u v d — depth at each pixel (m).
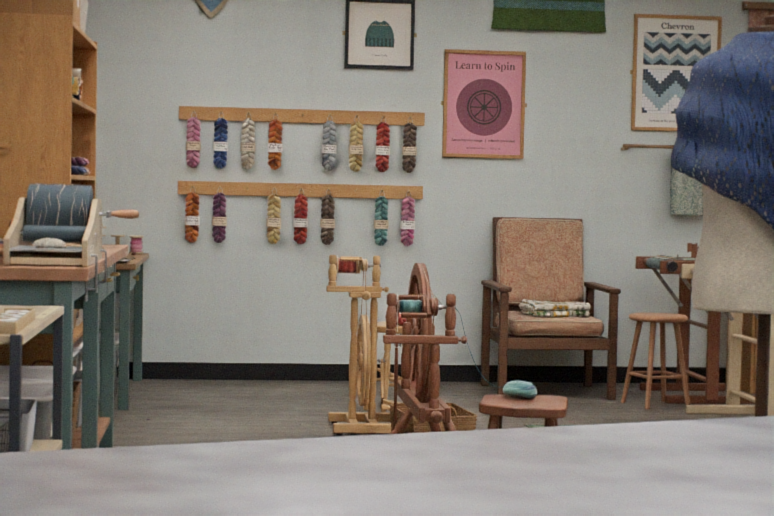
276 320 9.080
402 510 0.341
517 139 9.171
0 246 5.510
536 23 9.128
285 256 9.067
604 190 9.251
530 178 9.200
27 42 6.373
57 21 6.382
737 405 8.106
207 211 9.006
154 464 0.390
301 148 9.047
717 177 3.174
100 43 8.895
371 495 0.357
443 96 9.121
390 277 9.139
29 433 4.136
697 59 9.264
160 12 8.922
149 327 9.003
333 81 9.048
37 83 6.385
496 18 9.102
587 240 9.255
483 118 9.143
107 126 8.922
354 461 0.401
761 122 3.158
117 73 8.913
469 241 9.179
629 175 9.263
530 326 8.474
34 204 4.939
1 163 6.386
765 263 3.209
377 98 9.080
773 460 0.416
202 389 8.610
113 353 6.339
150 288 8.992
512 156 9.162
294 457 0.404
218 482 0.368
